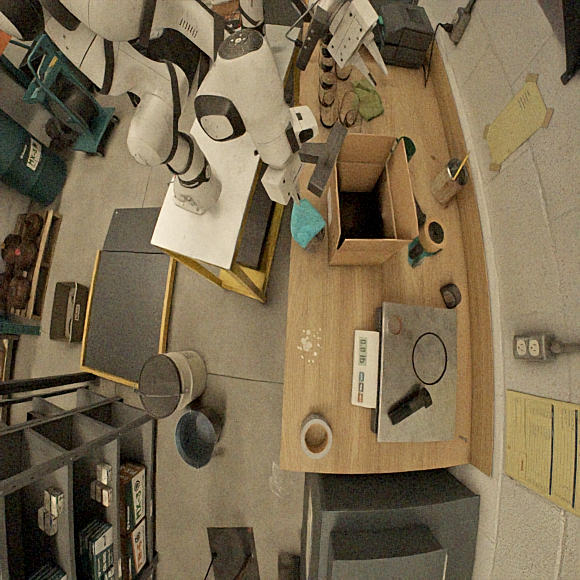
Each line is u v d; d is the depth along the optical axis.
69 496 0.668
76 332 1.511
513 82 0.468
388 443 0.629
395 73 0.913
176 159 0.543
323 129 0.850
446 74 0.791
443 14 0.755
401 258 0.740
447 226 0.759
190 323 1.597
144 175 1.869
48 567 0.556
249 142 0.832
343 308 0.715
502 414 0.507
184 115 1.986
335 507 0.547
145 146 0.421
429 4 0.851
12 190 1.667
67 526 0.631
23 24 0.163
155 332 1.542
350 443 0.635
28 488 0.654
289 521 1.315
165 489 1.362
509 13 0.431
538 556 0.299
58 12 0.171
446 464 0.604
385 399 0.591
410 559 0.413
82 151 1.900
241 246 1.432
